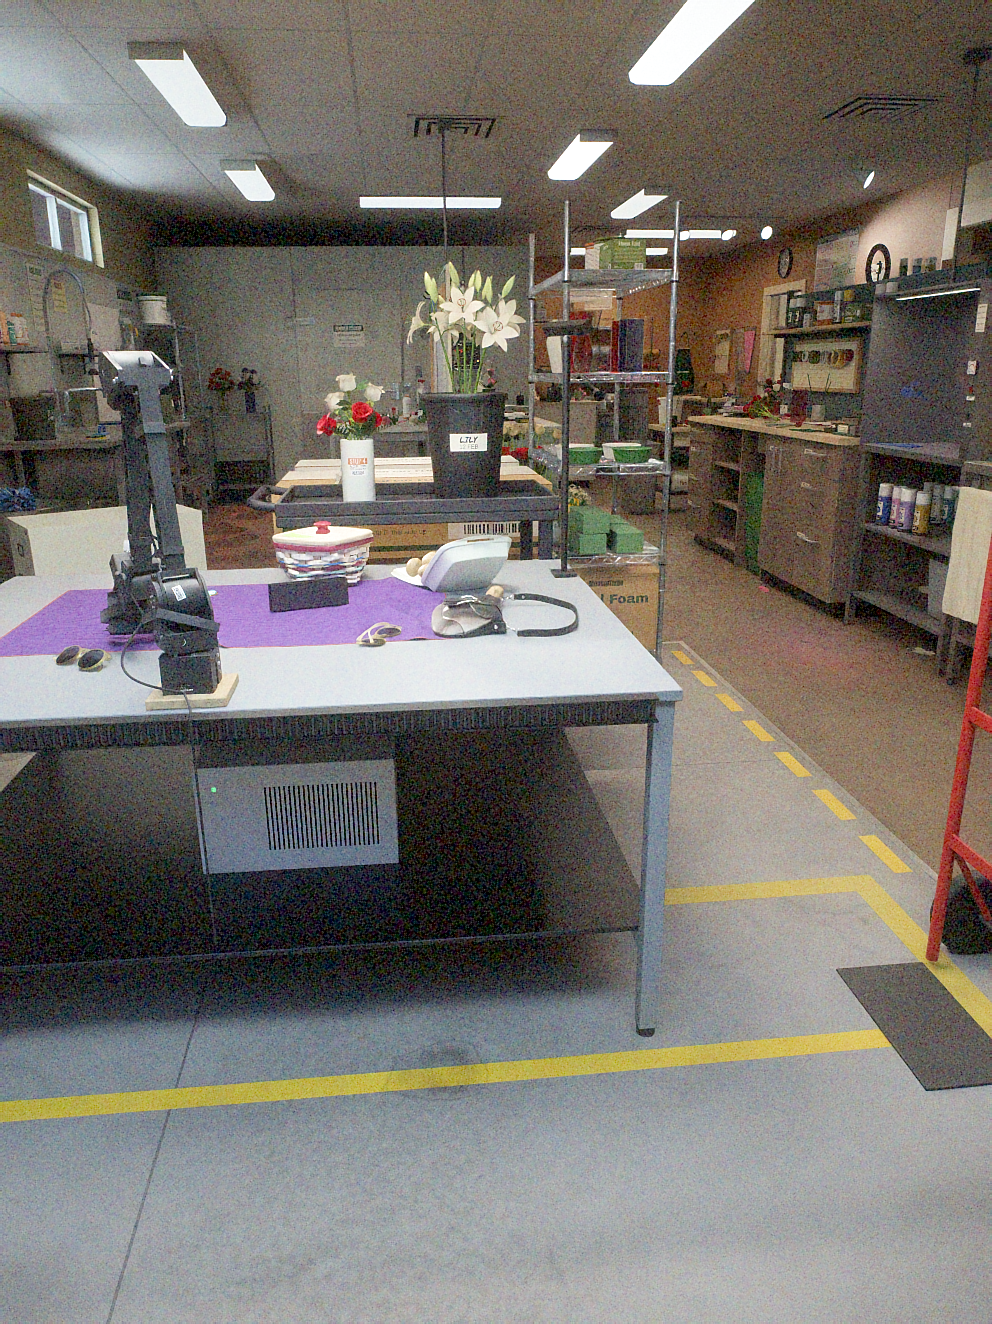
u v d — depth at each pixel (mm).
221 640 1888
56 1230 1410
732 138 6024
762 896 2291
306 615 2098
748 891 2314
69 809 2280
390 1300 1299
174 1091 1687
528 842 2097
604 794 2854
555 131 5811
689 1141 1565
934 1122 1595
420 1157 1540
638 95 5055
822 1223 1408
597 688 1599
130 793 2364
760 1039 1802
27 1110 1644
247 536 7432
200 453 9550
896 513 4302
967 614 3490
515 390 9692
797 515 5056
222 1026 1856
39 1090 1691
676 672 3989
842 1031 1820
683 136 5964
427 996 1940
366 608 2125
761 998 1920
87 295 6888
